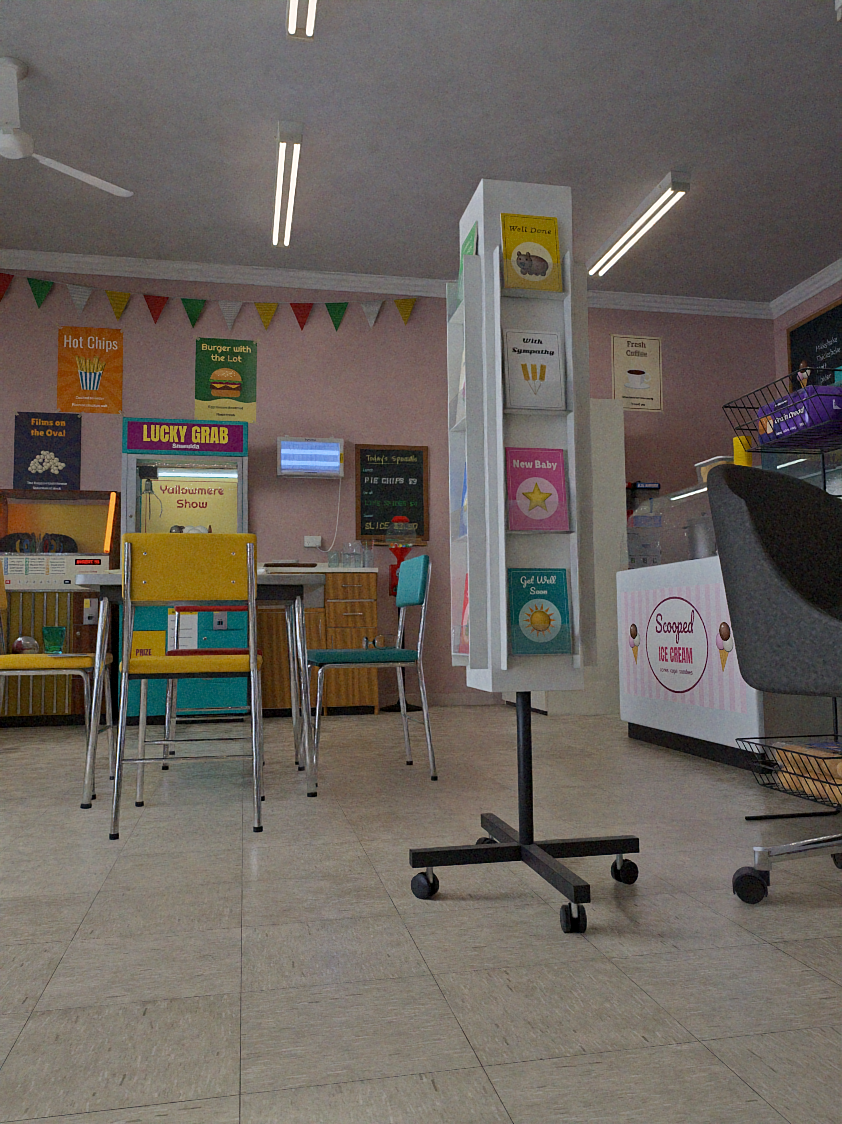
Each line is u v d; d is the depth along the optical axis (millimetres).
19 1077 1085
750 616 1657
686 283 6488
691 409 6779
